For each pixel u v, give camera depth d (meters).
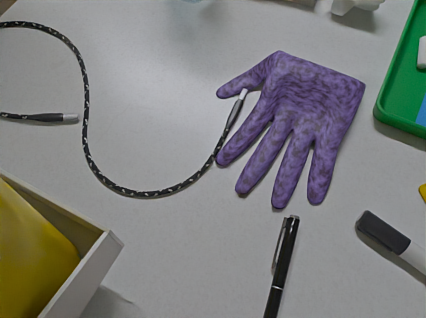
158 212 0.318
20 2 0.424
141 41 0.399
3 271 0.154
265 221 0.314
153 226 0.312
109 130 0.352
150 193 0.320
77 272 0.204
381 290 0.291
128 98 0.368
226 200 0.322
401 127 0.347
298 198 0.323
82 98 0.368
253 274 0.296
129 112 0.361
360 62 0.387
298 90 0.350
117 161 0.338
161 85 0.375
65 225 0.264
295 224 0.300
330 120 0.341
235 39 0.401
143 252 0.303
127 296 0.289
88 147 0.341
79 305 0.230
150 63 0.386
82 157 0.340
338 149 0.344
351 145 0.345
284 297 0.288
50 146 0.345
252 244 0.306
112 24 0.410
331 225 0.313
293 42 0.399
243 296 0.289
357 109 0.345
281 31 0.405
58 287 0.221
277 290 0.280
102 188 0.327
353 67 0.384
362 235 0.309
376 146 0.345
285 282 0.293
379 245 0.306
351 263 0.300
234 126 0.354
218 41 0.399
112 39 0.400
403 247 0.290
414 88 0.370
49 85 0.374
